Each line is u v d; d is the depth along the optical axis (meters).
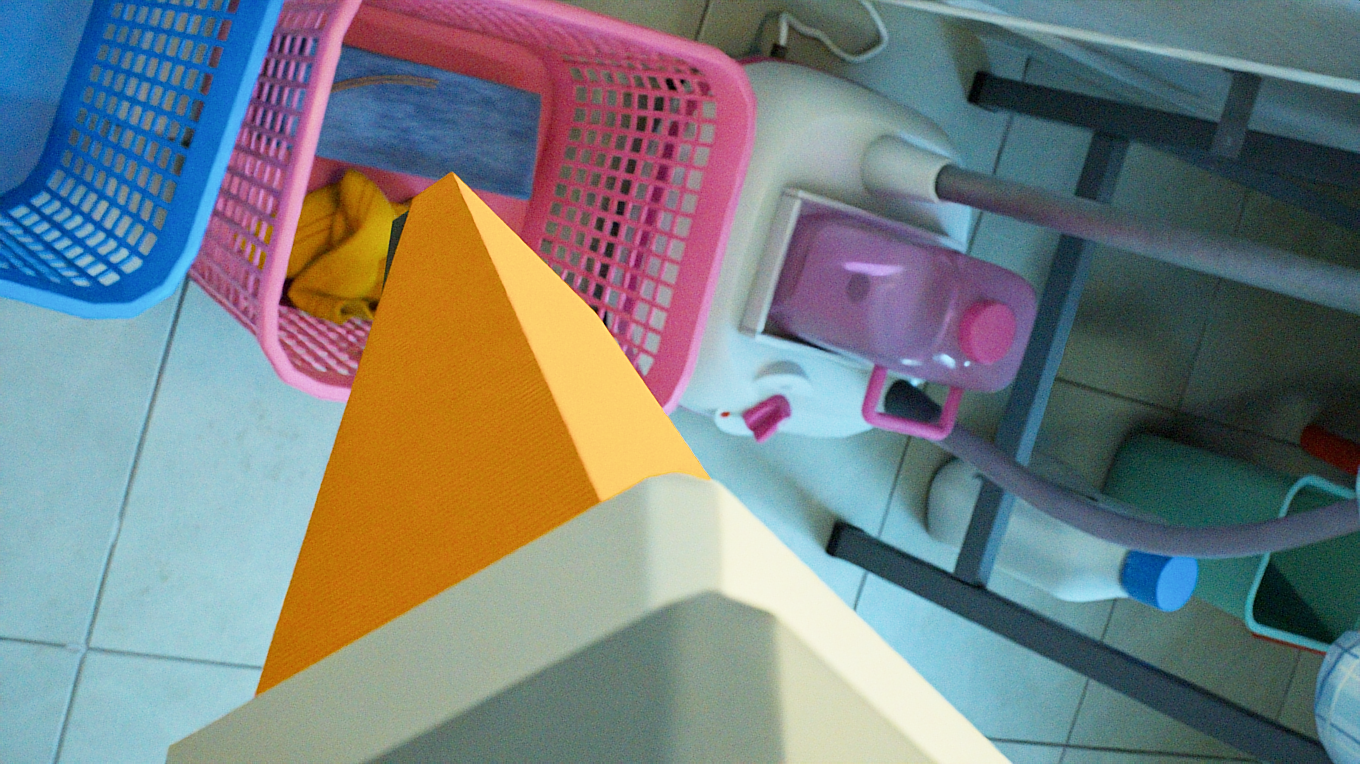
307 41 1.390
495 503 0.075
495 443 0.079
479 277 0.093
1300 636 2.163
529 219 1.734
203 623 1.658
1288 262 1.411
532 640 0.061
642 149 1.646
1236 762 2.578
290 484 1.675
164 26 1.513
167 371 1.585
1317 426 2.482
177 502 1.618
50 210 1.496
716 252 1.577
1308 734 2.663
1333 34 1.420
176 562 1.630
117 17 1.490
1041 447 2.204
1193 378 2.329
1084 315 2.192
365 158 1.588
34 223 1.423
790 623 0.062
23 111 1.461
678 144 1.617
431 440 0.083
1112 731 2.406
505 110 1.653
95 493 1.574
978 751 0.070
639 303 1.726
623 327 1.744
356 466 0.086
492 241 0.098
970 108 2.018
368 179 1.643
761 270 1.685
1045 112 1.934
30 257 1.349
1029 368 1.901
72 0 1.462
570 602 0.061
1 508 1.530
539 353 0.084
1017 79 2.046
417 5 1.556
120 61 1.428
